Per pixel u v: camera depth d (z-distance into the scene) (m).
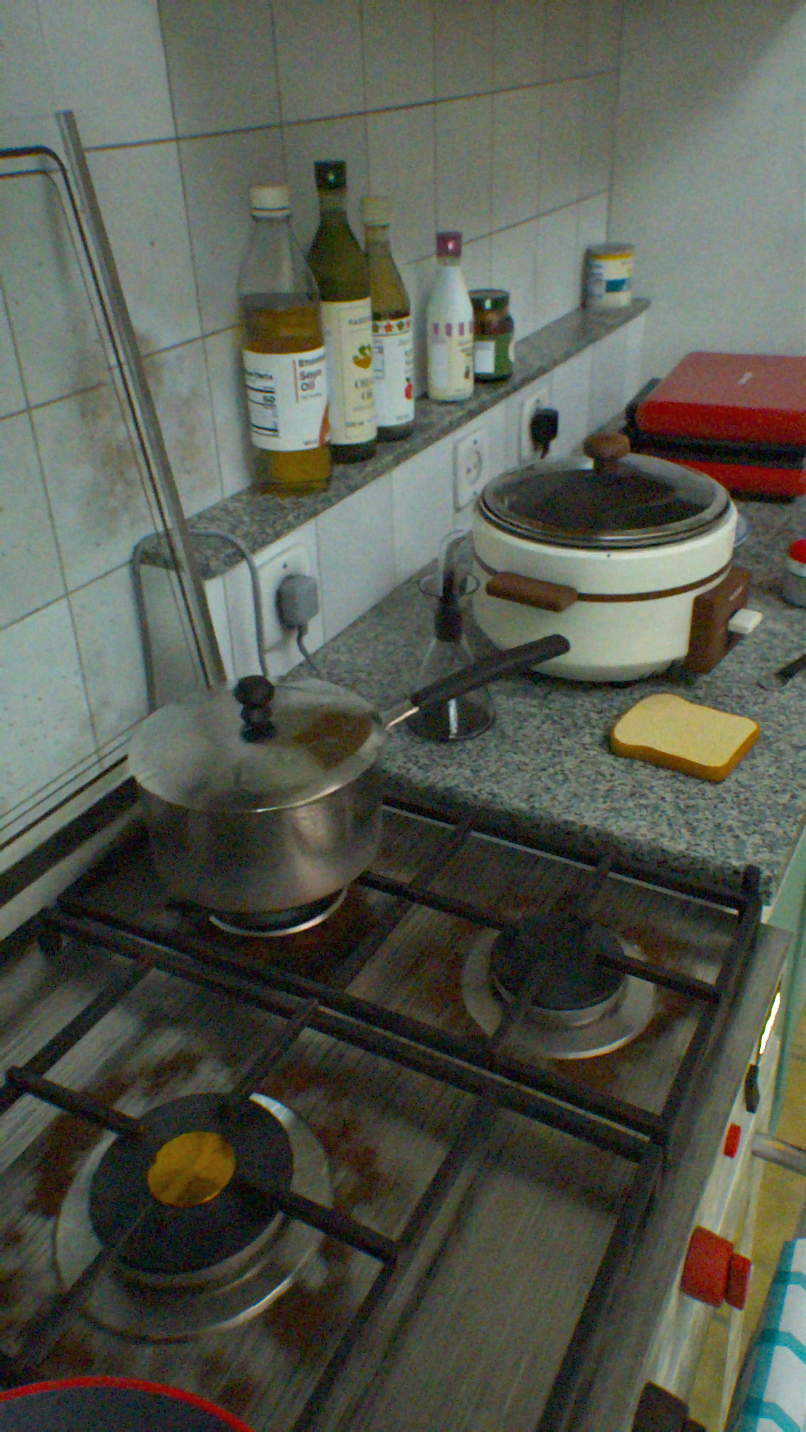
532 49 1.494
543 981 0.774
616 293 1.782
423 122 1.298
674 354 1.889
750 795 0.949
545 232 1.648
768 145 1.705
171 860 0.825
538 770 0.986
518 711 1.072
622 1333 0.610
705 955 0.843
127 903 0.906
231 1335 0.614
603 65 1.701
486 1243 0.652
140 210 0.943
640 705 1.050
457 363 1.364
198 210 1.003
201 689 0.899
